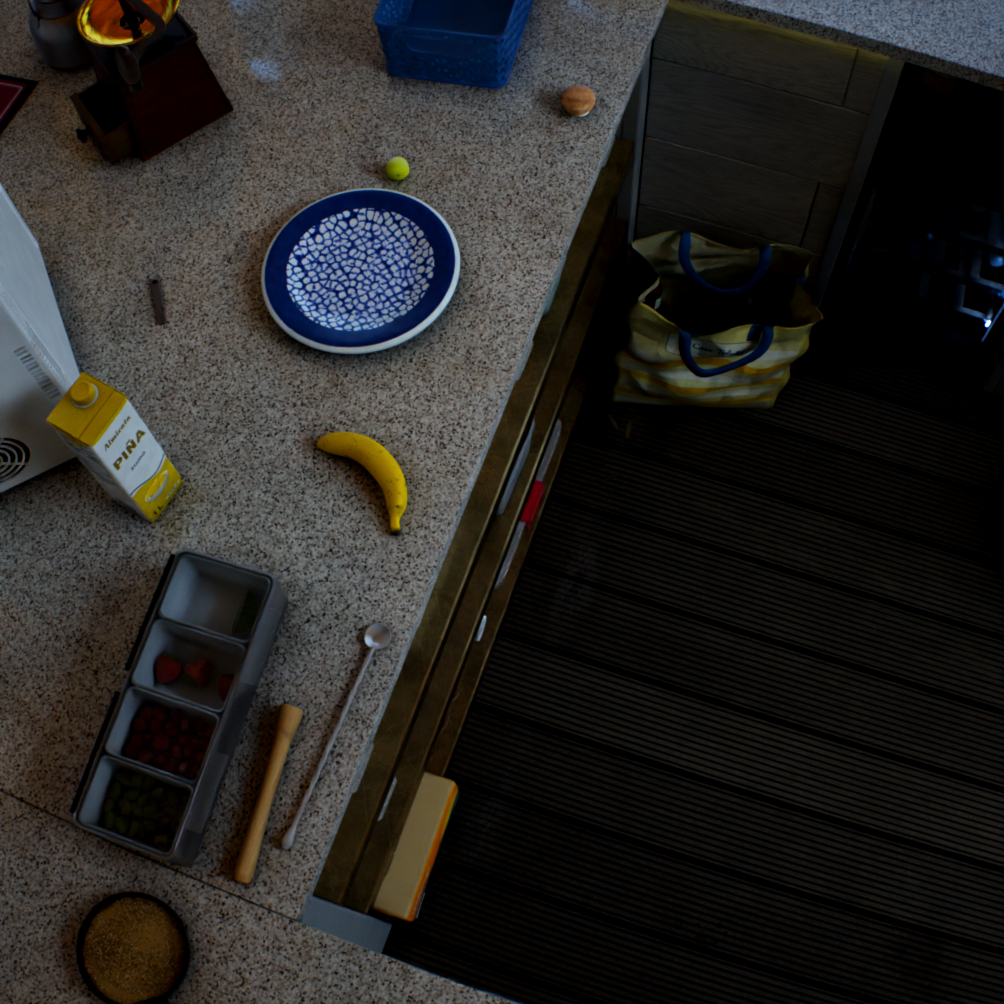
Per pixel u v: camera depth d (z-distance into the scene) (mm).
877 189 1954
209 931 1183
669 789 2135
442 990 1150
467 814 2132
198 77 1578
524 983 1997
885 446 2408
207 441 1429
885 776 2119
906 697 2181
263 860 1214
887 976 1965
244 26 1738
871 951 1985
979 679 2188
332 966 1164
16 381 1233
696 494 2381
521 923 2043
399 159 1559
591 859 2086
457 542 1757
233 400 1452
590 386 2488
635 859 2082
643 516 2365
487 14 1711
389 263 1513
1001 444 2396
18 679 1309
